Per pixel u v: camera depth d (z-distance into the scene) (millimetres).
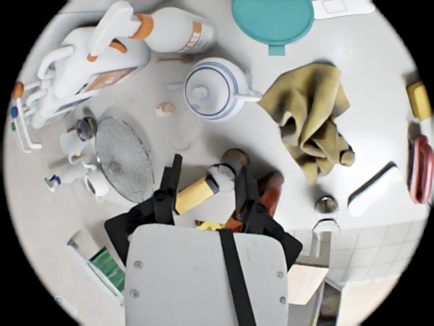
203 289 87
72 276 716
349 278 1455
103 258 782
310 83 318
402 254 1071
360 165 331
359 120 302
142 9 353
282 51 252
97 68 307
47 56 204
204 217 575
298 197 422
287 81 329
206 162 491
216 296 85
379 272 1259
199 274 94
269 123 388
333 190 379
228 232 121
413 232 965
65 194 800
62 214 764
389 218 328
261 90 368
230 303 83
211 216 560
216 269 98
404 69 208
